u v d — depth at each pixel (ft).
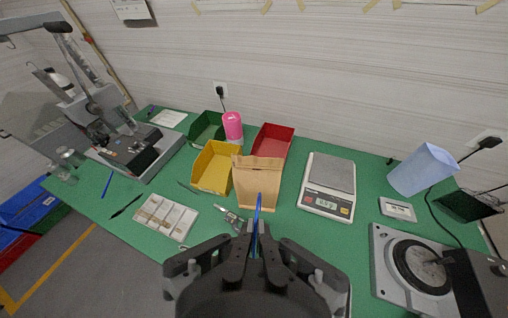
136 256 3.800
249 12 1.617
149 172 2.060
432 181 1.534
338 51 1.587
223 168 2.219
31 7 2.682
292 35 1.635
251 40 1.823
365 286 1.324
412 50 1.358
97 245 3.980
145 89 3.276
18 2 2.705
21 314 3.086
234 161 1.295
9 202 3.920
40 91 3.999
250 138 2.618
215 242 0.409
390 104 1.763
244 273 0.309
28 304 3.195
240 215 1.794
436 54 1.313
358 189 1.941
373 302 1.251
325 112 2.164
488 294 1.005
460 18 1.116
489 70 1.249
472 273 1.102
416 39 1.296
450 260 1.158
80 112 1.693
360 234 1.603
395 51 1.410
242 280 0.277
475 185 2.065
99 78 1.801
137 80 3.150
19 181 4.067
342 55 1.599
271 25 1.636
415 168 1.612
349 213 1.625
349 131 2.236
